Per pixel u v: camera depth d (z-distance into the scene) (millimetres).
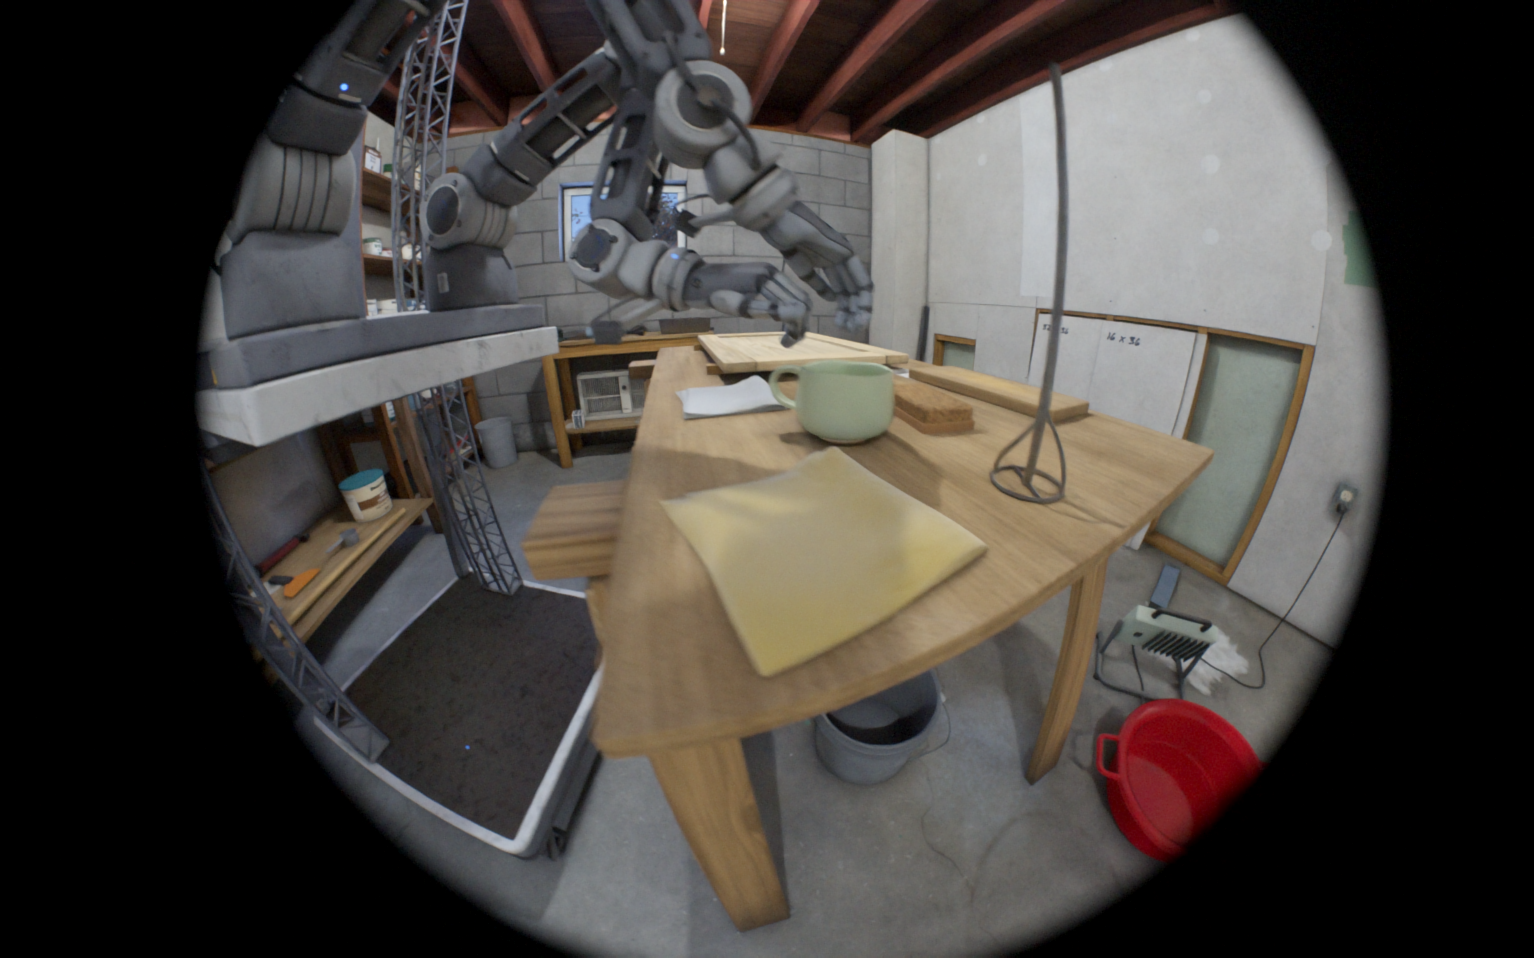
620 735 87
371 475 917
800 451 329
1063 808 368
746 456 318
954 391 555
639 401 2172
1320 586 424
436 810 229
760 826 257
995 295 1840
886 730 616
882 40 1159
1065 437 351
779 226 272
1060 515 209
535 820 281
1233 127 563
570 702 501
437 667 479
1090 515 204
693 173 1971
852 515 218
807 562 177
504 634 616
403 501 1037
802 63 1599
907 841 382
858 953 202
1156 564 973
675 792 231
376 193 972
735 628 139
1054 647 761
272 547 536
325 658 457
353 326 205
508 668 536
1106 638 742
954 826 394
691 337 1934
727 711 101
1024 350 1702
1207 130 652
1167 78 702
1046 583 152
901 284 2328
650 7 167
